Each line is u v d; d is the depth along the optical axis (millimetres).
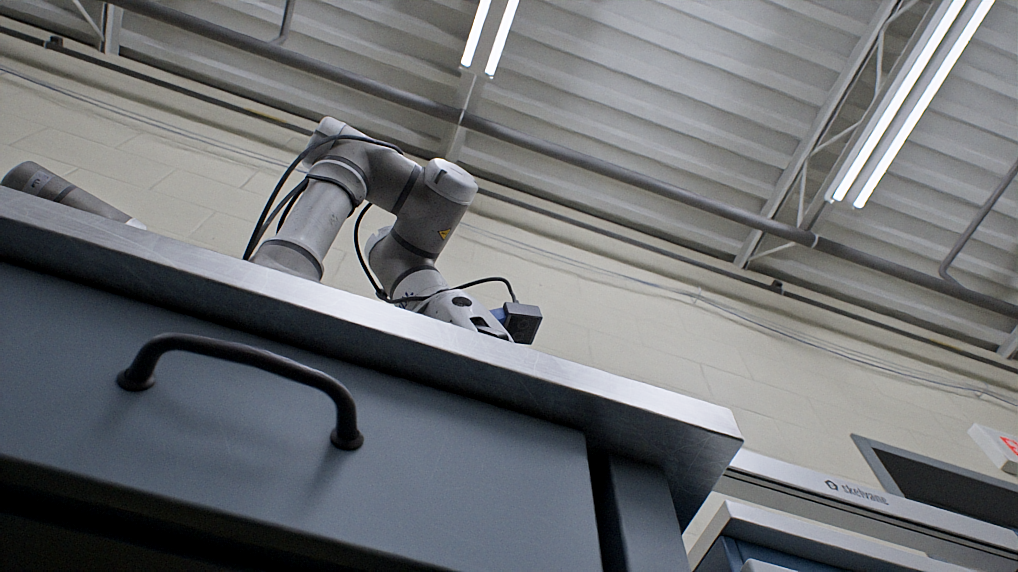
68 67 2688
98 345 427
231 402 424
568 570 401
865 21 2888
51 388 387
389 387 488
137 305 472
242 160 2501
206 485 367
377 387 484
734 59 2944
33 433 358
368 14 2879
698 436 528
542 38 2909
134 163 2210
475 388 512
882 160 2612
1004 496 2316
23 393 378
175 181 2200
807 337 2885
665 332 2467
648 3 2873
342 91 3065
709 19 2862
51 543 368
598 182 3236
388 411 466
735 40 2934
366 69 3020
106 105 2510
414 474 425
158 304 484
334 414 446
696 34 2926
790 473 1220
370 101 3083
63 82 2554
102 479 349
